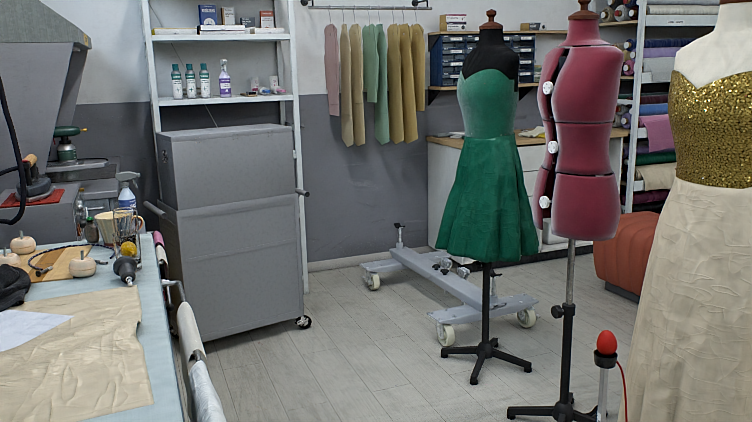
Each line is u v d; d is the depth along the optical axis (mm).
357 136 4060
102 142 3674
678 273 1650
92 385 1020
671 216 1693
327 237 4314
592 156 2074
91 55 3559
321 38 4015
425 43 4281
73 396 988
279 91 3681
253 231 3123
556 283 3987
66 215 2055
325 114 4128
